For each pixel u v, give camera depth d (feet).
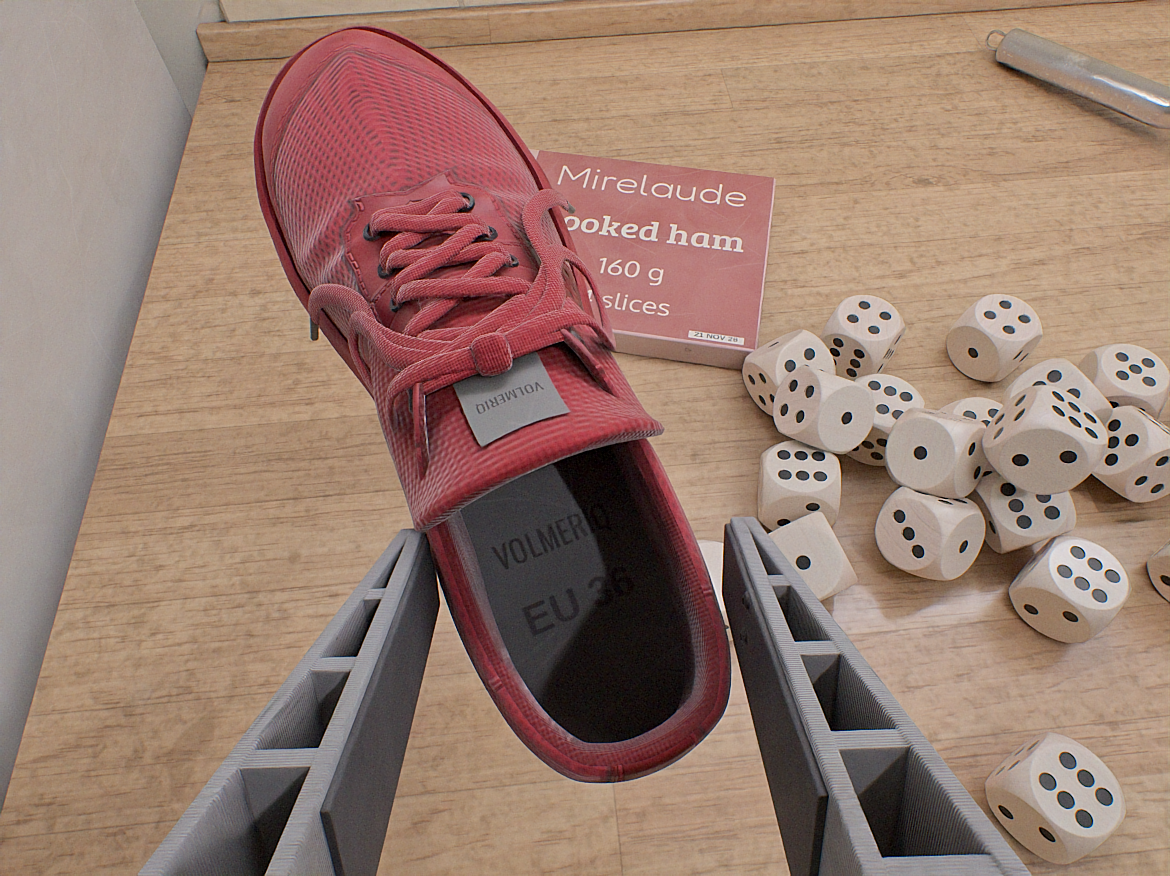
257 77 1.714
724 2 1.738
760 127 1.601
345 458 1.191
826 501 1.030
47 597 1.138
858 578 1.078
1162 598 1.057
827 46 1.749
